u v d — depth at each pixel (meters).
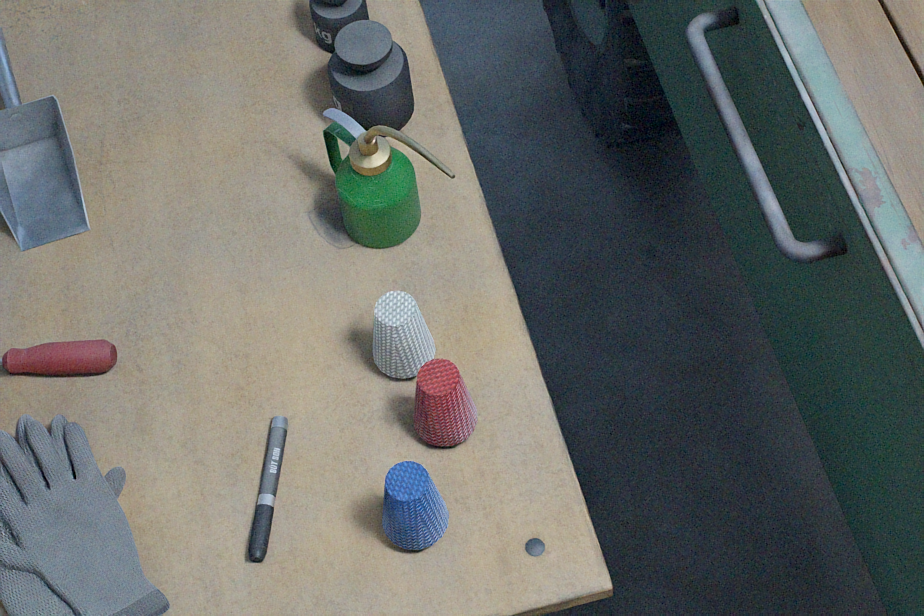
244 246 1.644
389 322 1.479
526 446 1.505
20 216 1.679
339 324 1.588
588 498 2.392
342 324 1.588
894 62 1.682
